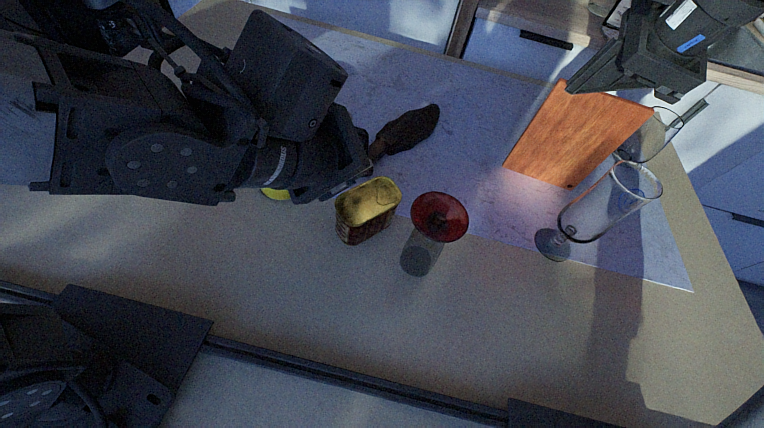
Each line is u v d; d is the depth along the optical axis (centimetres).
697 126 93.9
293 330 41.0
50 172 14.1
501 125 71.9
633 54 28.3
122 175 15.5
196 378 36.5
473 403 37.7
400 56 81.7
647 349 47.1
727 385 45.8
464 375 41.1
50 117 12.7
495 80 82.3
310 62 19.2
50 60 13.7
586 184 65.1
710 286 55.5
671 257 57.6
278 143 23.9
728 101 86.3
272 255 46.3
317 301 43.6
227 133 19.0
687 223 63.6
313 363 37.4
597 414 41.0
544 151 57.9
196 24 76.1
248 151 21.7
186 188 18.6
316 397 37.3
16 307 23.8
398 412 37.7
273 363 36.8
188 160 17.4
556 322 47.2
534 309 47.9
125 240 44.2
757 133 91.7
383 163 59.7
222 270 44.0
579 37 80.3
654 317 50.3
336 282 45.5
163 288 41.4
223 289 42.5
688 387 44.8
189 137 16.4
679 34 27.5
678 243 60.1
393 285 46.6
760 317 150.5
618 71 34.5
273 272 44.9
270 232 48.3
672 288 54.0
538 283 50.5
